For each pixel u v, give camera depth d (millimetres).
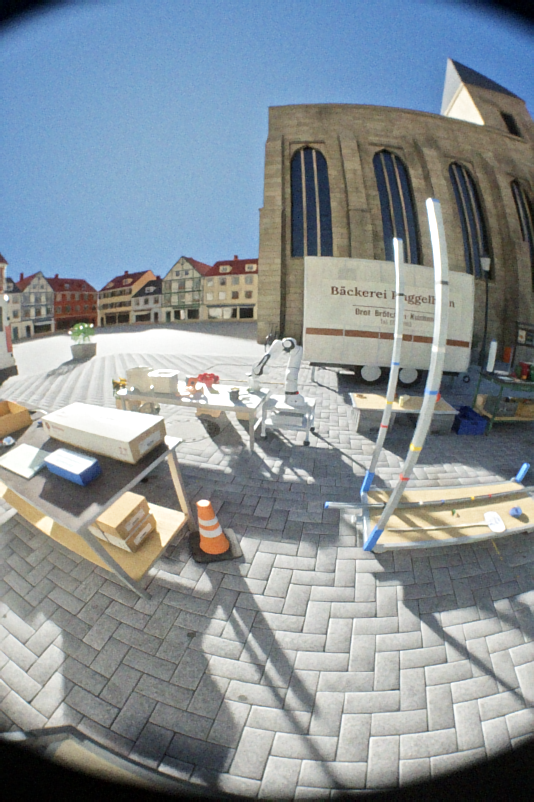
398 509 1262
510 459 1818
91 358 7691
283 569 1040
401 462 2103
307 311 4463
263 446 2501
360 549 1153
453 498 1227
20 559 691
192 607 735
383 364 4449
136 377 2598
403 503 1291
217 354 8096
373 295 4117
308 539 1281
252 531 1359
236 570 1026
